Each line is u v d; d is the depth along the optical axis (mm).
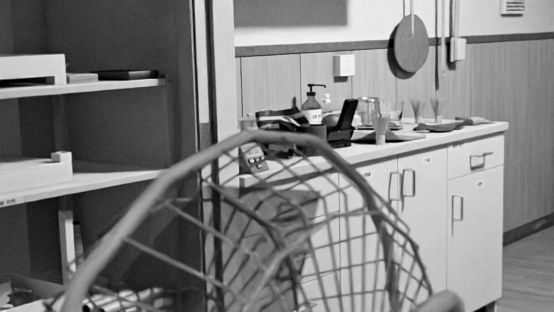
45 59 1834
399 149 2685
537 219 4673
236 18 2831
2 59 1758
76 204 2332
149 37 2083
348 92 3313
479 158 3108
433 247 2921
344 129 2654
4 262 2392
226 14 2061
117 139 2200
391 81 3524
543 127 4638
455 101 3921
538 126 4591
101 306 2000
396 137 2726
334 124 3006
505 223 4399
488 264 3231
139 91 2129
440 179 2917
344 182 2513
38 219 2332
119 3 2126
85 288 362
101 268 369
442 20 3700
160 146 2114
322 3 3157
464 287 3107
